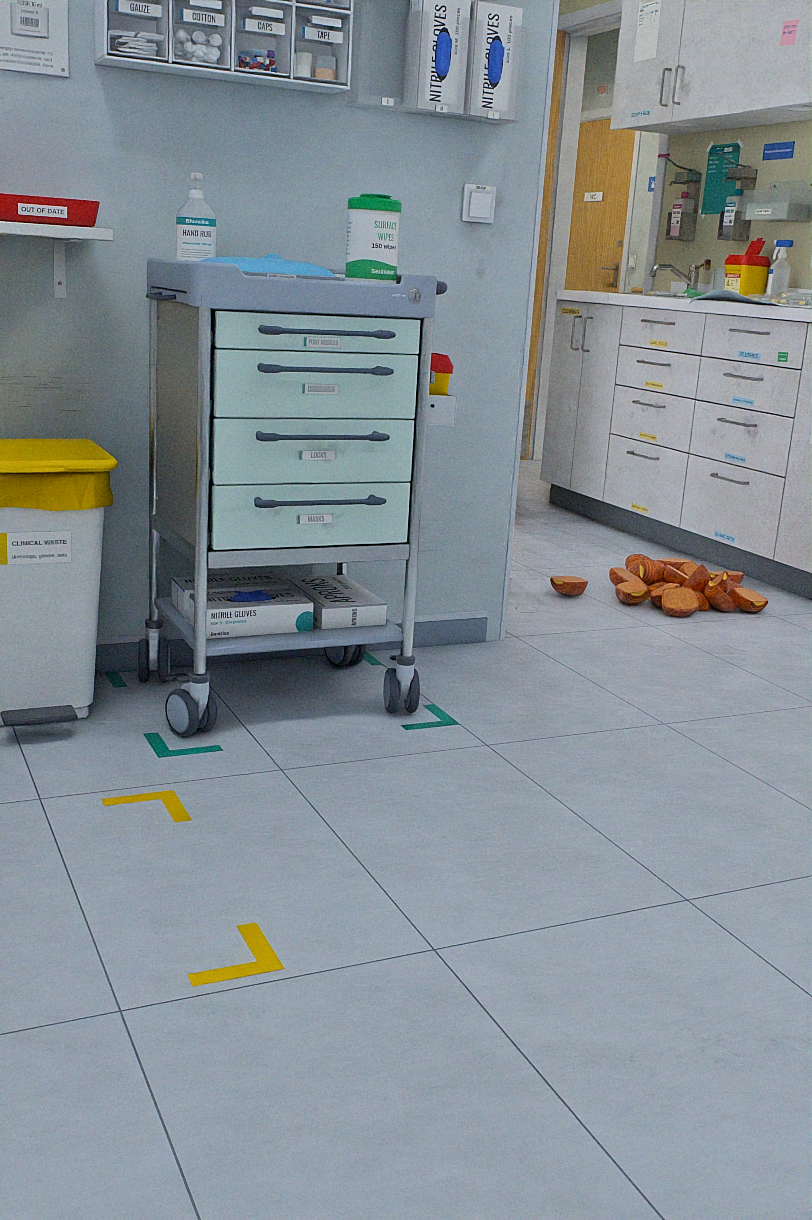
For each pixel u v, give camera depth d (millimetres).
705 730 2681
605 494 4795
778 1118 1435
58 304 2554
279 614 2530
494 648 3176
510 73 2756
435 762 2414
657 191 5294
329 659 2973
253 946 1725
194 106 2558
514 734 2587
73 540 2375
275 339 2290
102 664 2801
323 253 2761
